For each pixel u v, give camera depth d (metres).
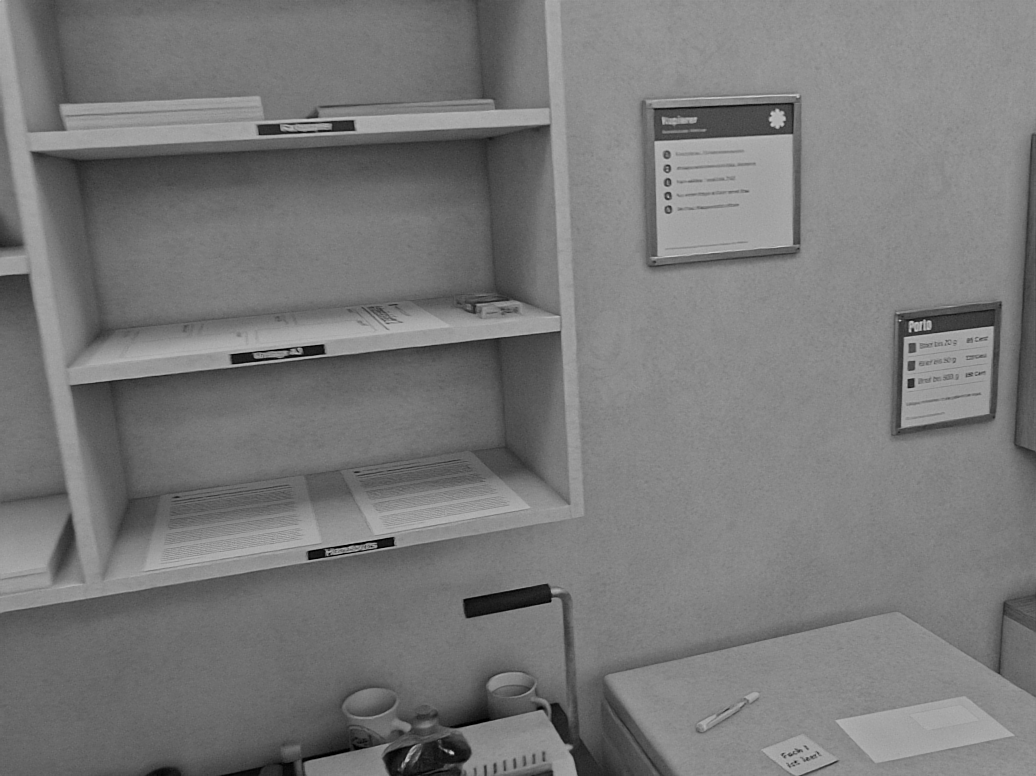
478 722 1.621
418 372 1.468
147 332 1.268
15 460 1.326
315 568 1.494
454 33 1.381
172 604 1.440
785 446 1.700
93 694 1.433
